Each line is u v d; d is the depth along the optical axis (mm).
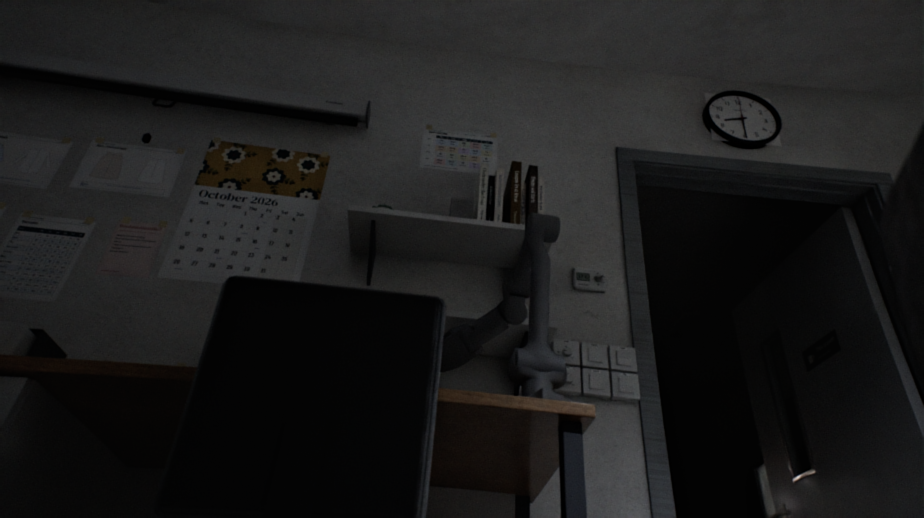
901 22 2725
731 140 2731
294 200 2368
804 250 2981
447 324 1948
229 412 1150
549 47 2869
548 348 1455
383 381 1199
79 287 2105
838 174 2696
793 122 2857
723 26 2753
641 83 2908
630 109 2813
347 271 2230
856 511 2520
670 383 5629
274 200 2359
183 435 1127
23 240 2174
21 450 1292
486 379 2067
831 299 2766
